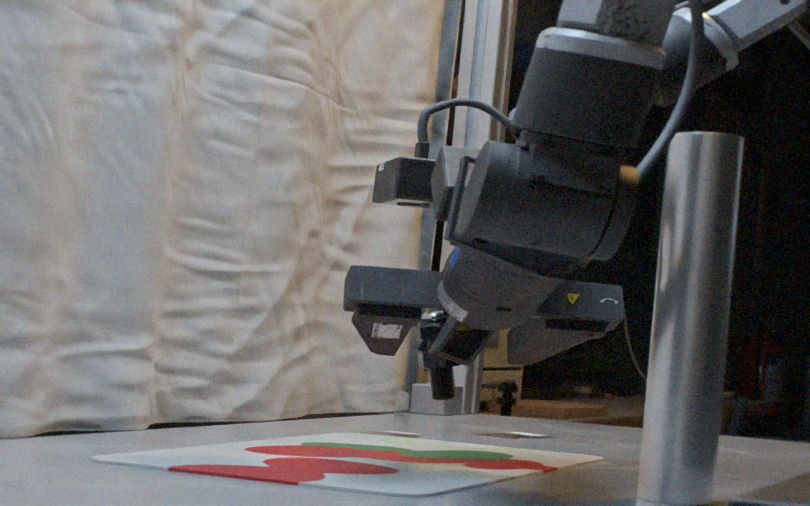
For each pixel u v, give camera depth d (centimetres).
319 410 131.4
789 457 113.1
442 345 87.5
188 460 82.4
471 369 143.1
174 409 111.4
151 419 108.6
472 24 145.6
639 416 224.4
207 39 112.4
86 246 99.8
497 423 132.5
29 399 92.8
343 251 133.3
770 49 544.5
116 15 101.1
